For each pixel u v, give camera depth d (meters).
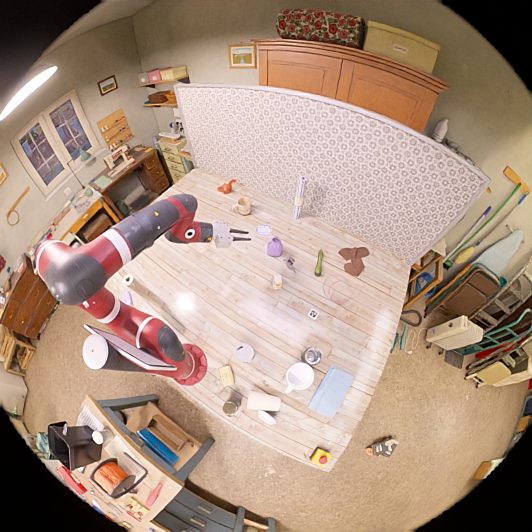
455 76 0.560
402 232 1.012
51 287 0.221
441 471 0.804
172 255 1.135
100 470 0.325
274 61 0.798
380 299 1.014
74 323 1.656
